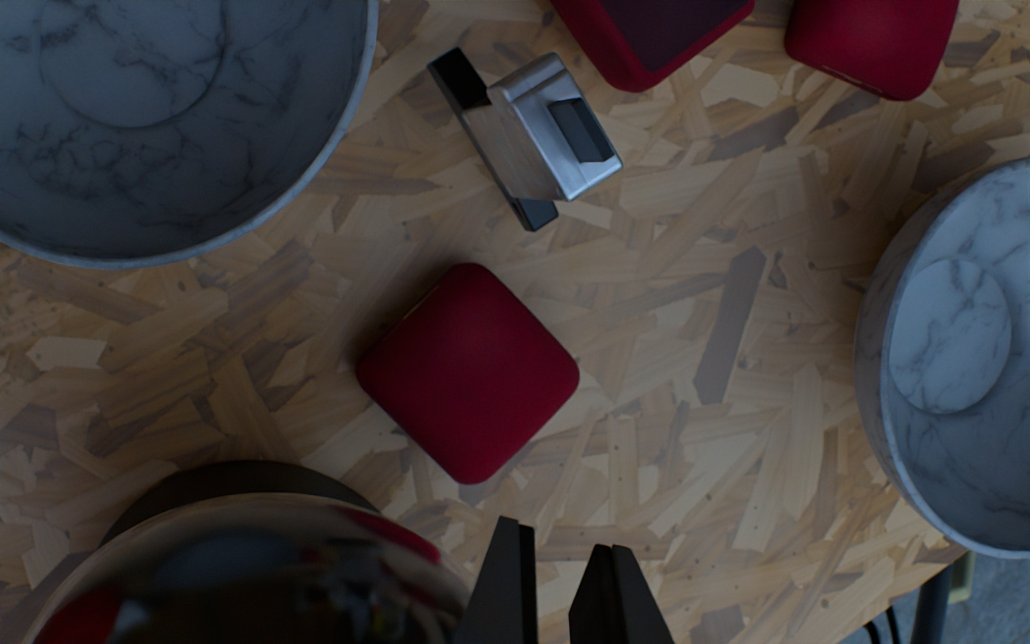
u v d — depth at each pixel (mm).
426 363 369
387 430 398
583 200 406
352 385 393
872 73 405
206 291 377
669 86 410
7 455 366
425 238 394
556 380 378
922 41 400
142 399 375
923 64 404
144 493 379
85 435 372
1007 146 448
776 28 418
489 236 399
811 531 444
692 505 429
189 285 376
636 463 422
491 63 393
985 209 422
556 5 377
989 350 452
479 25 390
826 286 434
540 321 407
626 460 421
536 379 375
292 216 382
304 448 391
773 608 443
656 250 415
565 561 419
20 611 372
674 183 414
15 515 368
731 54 414
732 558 436
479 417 371
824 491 443
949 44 437
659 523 427
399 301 394
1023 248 436
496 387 372
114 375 372
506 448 377
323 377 390
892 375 441
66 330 367
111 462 375
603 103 404
